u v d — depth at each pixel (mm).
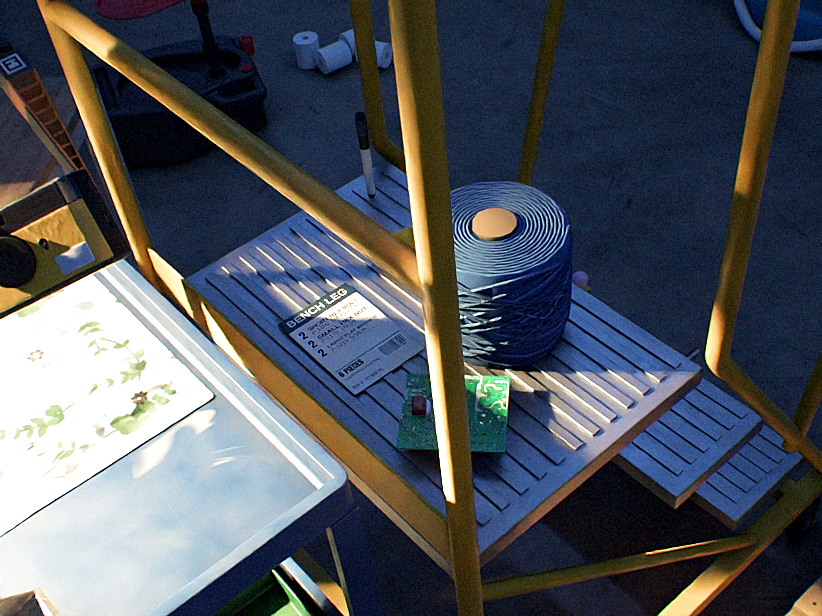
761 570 1726
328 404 1118
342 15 3116
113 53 913
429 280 664
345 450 1036
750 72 2734
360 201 1359
